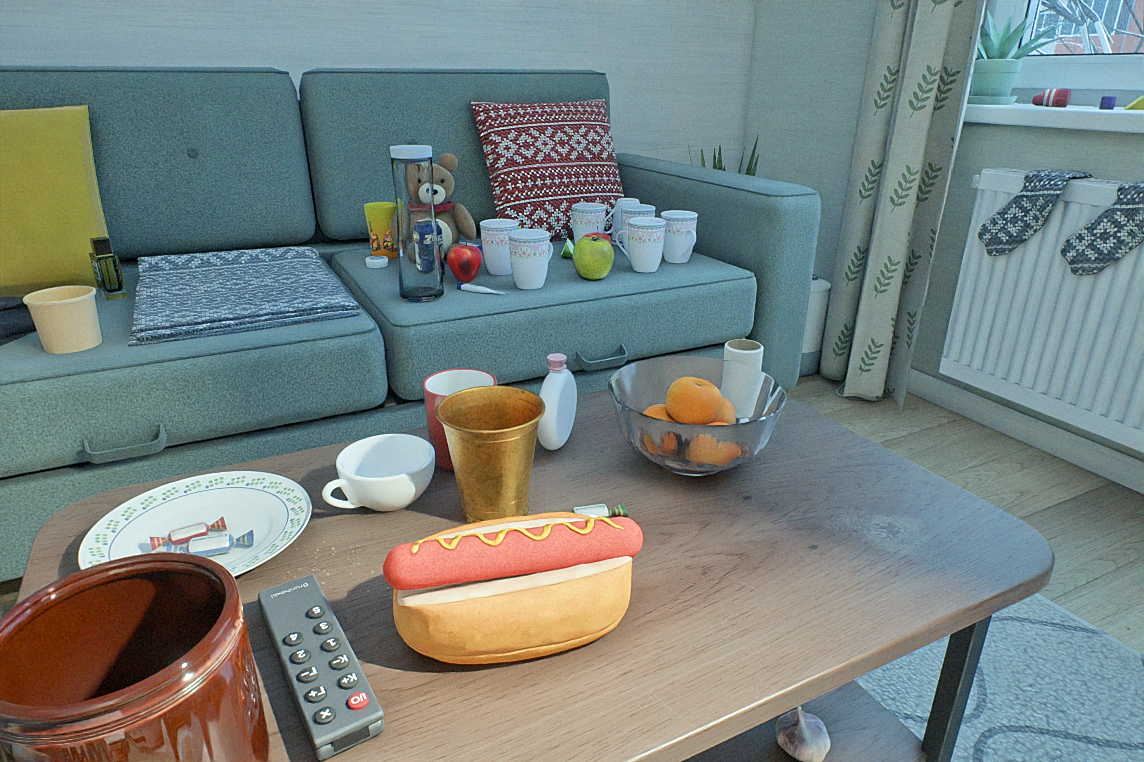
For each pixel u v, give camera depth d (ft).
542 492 2.600
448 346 4.530
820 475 2.720
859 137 6.491
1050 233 5.386
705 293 5.322
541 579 1.816
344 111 5.911
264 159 5.731
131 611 1.524
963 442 6.133
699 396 2.642
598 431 3.044
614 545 1.918
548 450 2.889
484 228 5.204
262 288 4.793
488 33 6.903
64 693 1.462
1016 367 5.793
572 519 2.051
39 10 5.395
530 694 1.755
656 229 5.284
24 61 5.457
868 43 6.878
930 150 6.141
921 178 6.270
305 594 1.978
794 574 2.181
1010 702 3.568
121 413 3.815
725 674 1.817
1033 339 5.633
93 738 1.157
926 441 6.147
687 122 8.217
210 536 2.225
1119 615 4.178
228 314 4.250
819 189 7.721
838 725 2.778
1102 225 5.022
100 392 3.735
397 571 1.790
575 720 1.686
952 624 2.034
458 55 6.849
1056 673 3.734
